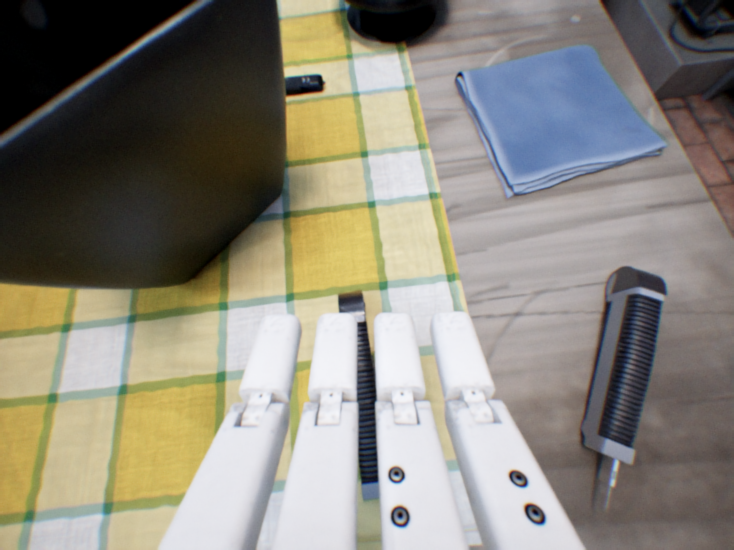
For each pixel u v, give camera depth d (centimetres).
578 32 33.1
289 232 27.1
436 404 22.0
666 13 132.1
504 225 26.3
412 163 28.7
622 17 145.5
